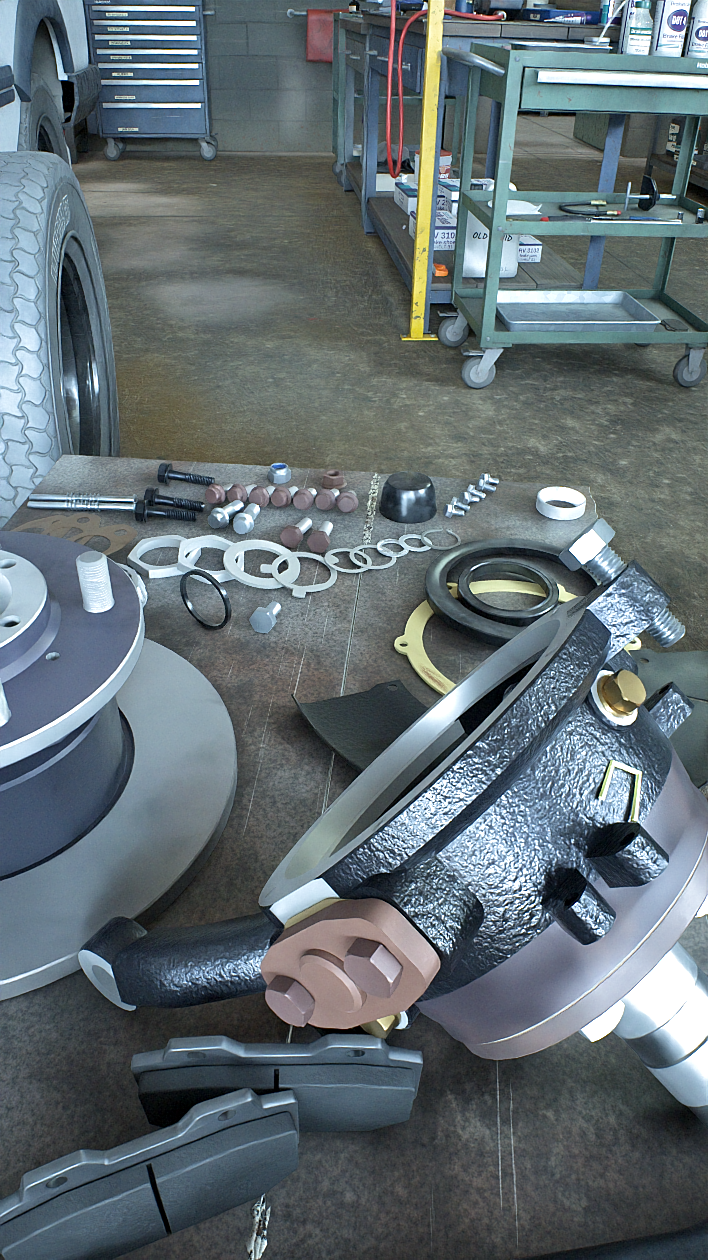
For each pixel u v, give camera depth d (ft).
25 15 7.898
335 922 0.923
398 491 2.556
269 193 16.350
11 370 3.904
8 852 1.472
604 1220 1.116
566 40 8.242
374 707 1.918
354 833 1.349
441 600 2.192
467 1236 1.099
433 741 1.429
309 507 2.628
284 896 1.028
